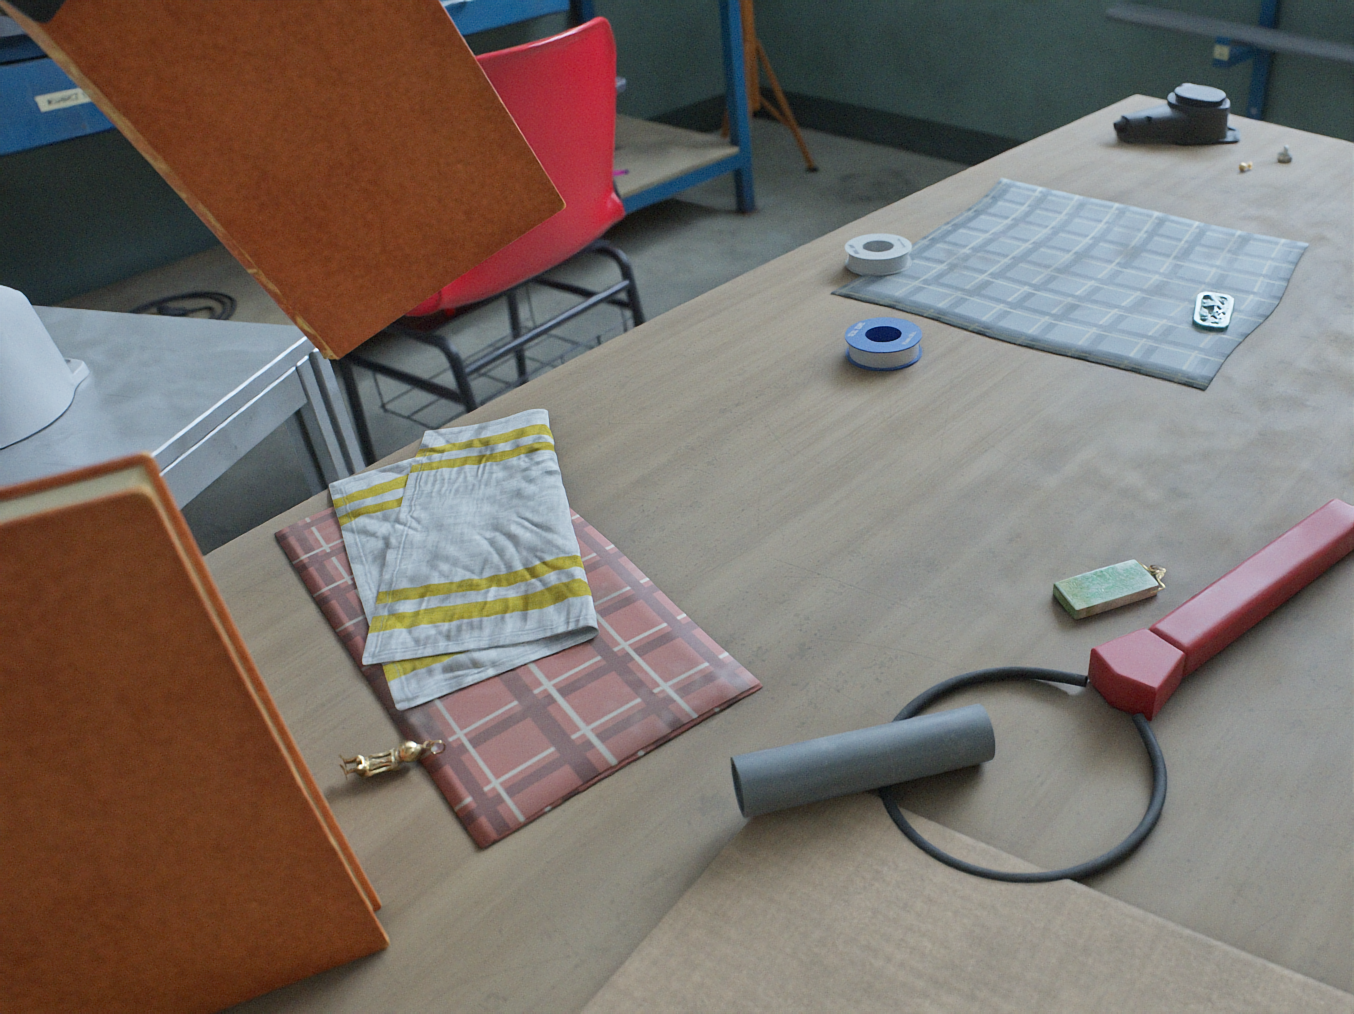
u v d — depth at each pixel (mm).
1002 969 423
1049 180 1097
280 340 932
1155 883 460
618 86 1844
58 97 1684
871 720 530
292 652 556
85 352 918
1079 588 596
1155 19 2776
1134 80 3062
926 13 3319
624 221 3153
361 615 576
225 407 855
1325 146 1215
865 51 3517
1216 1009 410
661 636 567
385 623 568
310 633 568
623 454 703
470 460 686
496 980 416
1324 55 2582
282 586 597
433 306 1664
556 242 1797
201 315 2260
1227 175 1125
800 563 620
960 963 425
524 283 1854
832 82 3657
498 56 1488
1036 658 565
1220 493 679
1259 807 492
